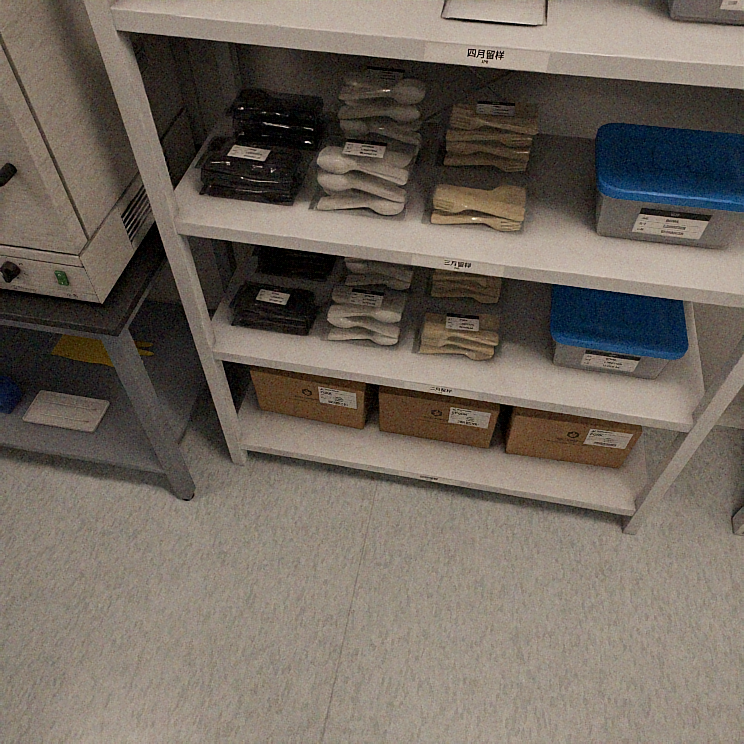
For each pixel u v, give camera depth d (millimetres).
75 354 1909
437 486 1830
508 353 1475
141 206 1329
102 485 1832
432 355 1472
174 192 1250
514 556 1704
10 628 1594
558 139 1362
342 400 1710
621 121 1360
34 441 1732
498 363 1457
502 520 1767
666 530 1751
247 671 1532
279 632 1586
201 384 1849
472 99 1383
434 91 1386
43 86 995
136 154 1095
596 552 1712
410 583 1660
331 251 1180
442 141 1358
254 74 1435
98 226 1191
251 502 1799
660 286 1101
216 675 1527
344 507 1789
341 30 880
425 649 1562
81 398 1811
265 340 1499
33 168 1016
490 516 1774
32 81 971
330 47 898
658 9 915
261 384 1739
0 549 1717
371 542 1727
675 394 1405
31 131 988
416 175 1286
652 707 1488
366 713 1478
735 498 1810
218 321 1535
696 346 1489
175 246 1243
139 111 1032
